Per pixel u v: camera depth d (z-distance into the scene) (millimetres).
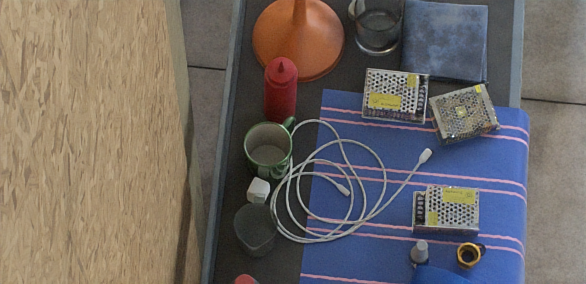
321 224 2689
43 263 1362
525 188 2749
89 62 1510
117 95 1728
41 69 1266
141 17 1871
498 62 2800
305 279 2654
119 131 1773
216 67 3735
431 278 2541
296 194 2709
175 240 2594
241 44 2809
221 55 3746
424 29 2814
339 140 2735
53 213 1389
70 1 1371
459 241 2679
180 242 2692
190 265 2952
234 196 2707
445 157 2734
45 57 1279
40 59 1258
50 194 1364
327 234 2682
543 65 3744
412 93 2759
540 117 3696
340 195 2708
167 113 2274
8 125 1157
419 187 2714
